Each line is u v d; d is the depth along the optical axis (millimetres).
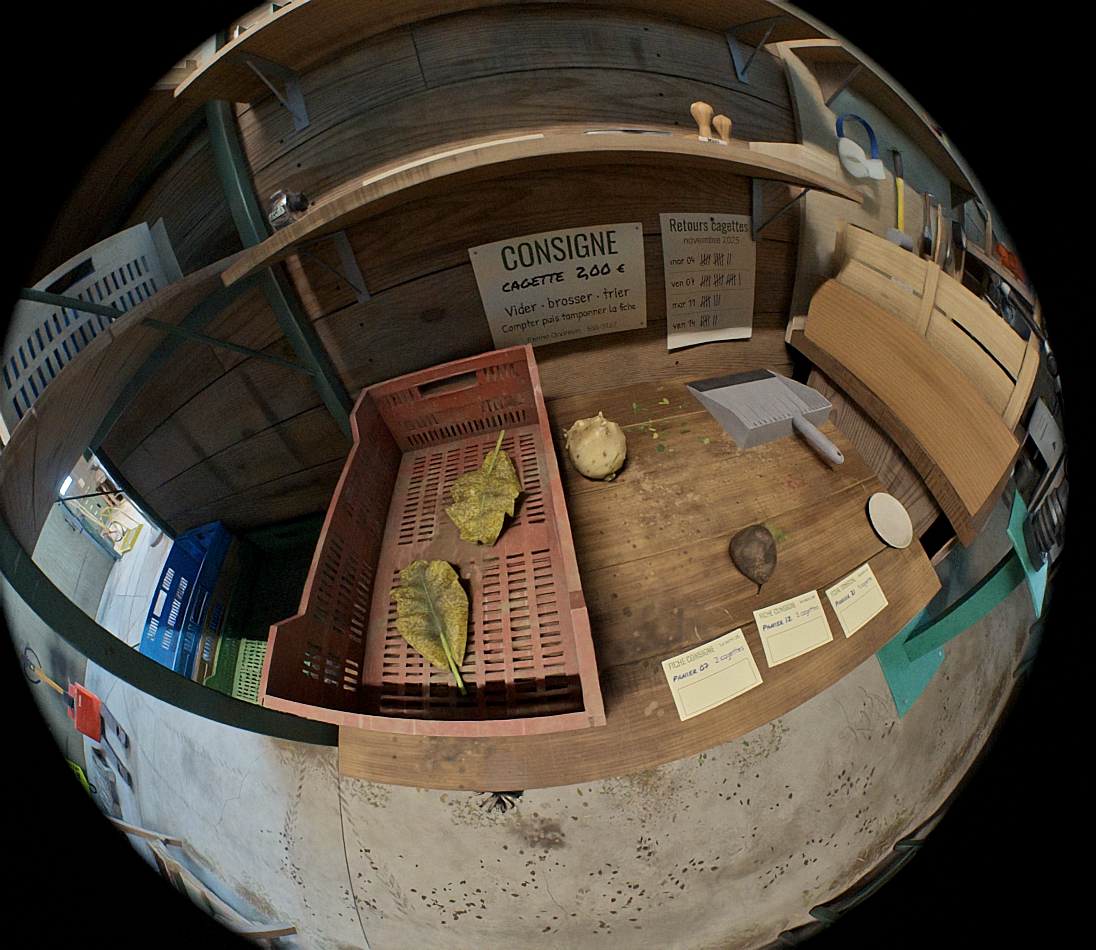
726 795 563
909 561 264
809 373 570
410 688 330
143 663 109
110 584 1766
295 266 411
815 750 538
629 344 622
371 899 364
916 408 280
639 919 284
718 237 451
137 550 2060
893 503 323
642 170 371
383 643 375
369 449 505
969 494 171
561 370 653
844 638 253
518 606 385
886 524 316
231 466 692
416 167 220
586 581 405
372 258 441
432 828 639
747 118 251
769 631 299
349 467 437
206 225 279
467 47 182
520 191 397
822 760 497
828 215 345
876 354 347
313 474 763
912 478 317
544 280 510
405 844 584
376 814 666
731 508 425
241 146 199
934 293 167
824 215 348
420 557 459
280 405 602
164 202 184
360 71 177
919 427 280
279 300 403
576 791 702
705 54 156
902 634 616
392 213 392
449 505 515
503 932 299
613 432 462
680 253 480
